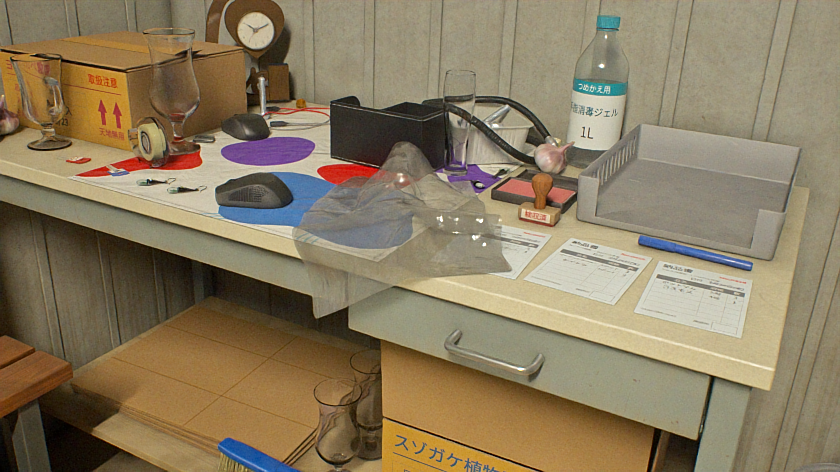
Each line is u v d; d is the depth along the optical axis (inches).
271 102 62.87
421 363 42.43
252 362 63.64
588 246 36.70
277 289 73.54
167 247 42.22
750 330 29.58
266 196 39.43
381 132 45.72
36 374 46.15
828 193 47.08
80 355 67.87
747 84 47.33
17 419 45.65
